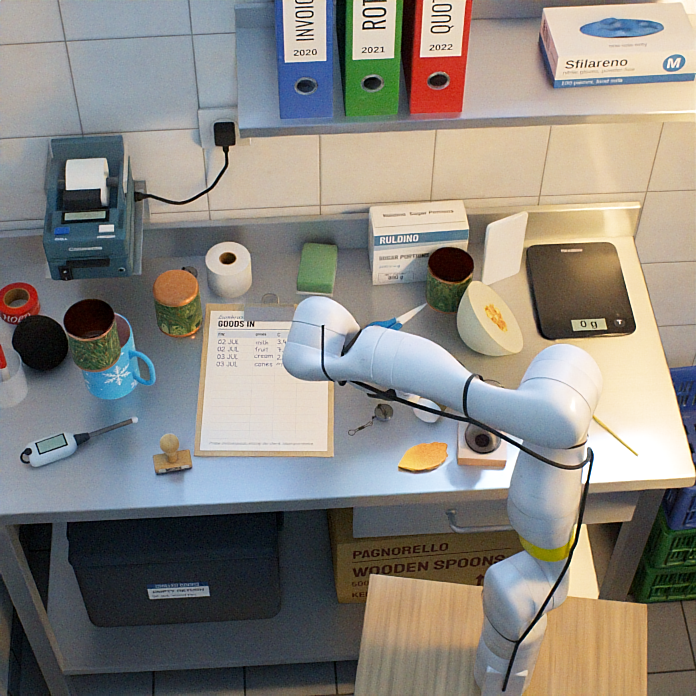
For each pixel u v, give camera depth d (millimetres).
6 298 2417
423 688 2112
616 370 2352
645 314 2430
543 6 2110
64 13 2075
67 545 2902
